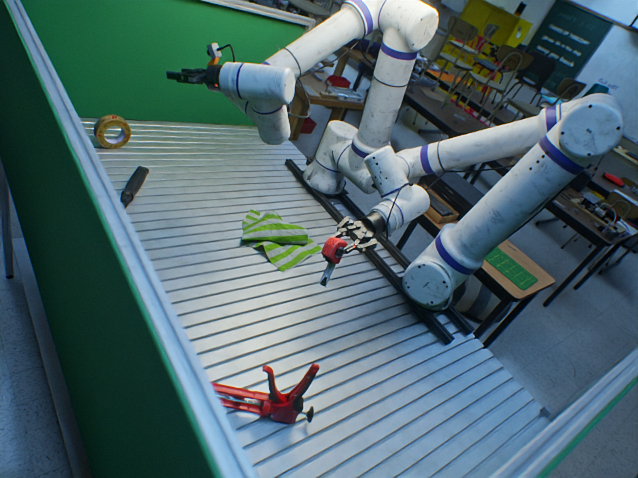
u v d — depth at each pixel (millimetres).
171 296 1296
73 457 1449
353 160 1817
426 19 1395
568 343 3435
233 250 1549
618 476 2560
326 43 1437
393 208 1369
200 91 2070
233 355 1217
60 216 810
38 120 862
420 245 3772
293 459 1053
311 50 1421
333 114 3945
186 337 501
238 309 1350
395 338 1502
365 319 1521
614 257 5170
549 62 4954
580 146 1053
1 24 1090
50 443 1660
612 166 6837
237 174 1943
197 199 1700
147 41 1793
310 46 1419
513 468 525
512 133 1286
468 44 7833
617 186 4716
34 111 884
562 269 4416
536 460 556
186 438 446
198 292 1345
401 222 1389
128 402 601
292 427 1116
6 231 1964
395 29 1436
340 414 1195
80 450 1472
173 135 2001
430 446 1220
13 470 1556
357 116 5723
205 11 1840
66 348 935
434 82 5169
